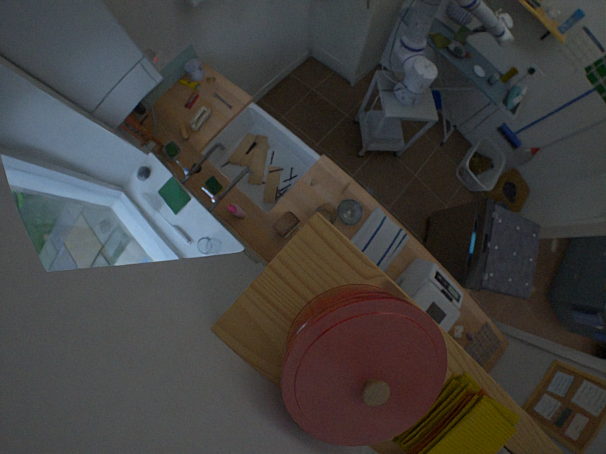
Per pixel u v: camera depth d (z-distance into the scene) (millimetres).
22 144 408
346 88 2199
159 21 848
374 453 288
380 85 1386
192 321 295
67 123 514
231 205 1034
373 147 1928
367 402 193
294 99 2189
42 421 65
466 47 1316
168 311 270
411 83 1205
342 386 215
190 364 222
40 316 115
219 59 1403
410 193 2126
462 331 1114
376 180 2134
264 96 2192
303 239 319
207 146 1271
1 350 70
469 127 2034
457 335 1111
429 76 1096
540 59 958
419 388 214
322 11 1534
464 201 2122
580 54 676
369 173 2138
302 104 2185
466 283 1293
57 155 548
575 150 1172
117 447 91
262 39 1543
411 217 2111
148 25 821
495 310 2045
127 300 222
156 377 171
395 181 2133
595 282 1413
